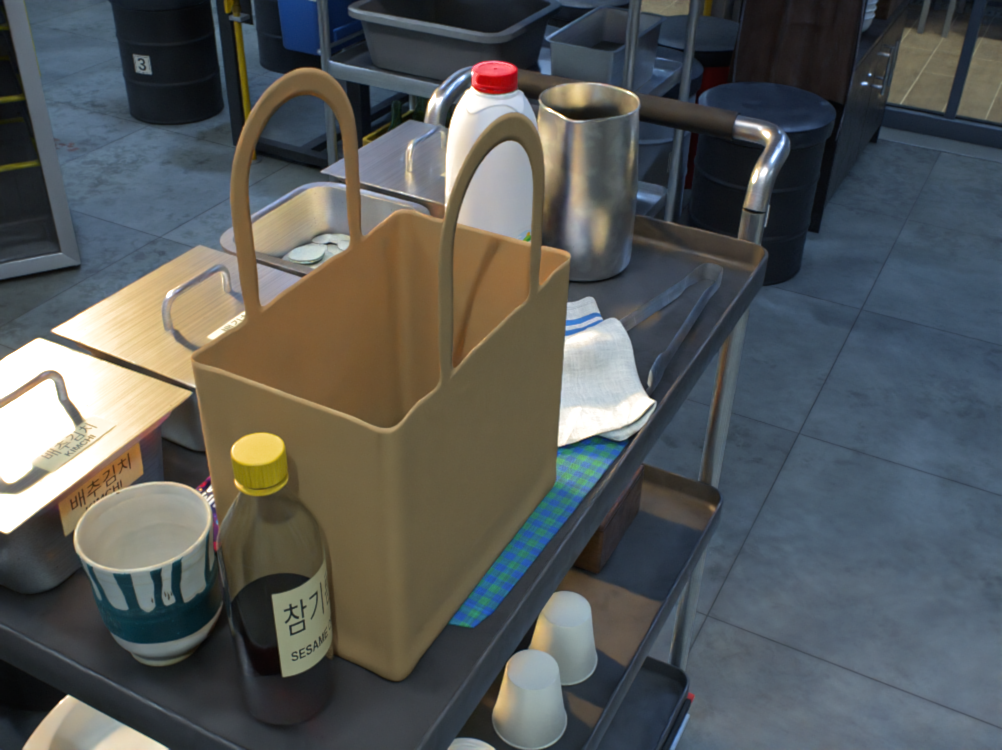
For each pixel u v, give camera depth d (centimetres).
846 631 186.7
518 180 95.9
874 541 205.6
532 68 265.1
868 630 187.0
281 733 64.6
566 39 243.8
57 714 96.3
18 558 70.4
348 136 69.6
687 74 259.9
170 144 354.4
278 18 401.7
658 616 113.6
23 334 257.9
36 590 72.6
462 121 94.0
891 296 283.3
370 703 66.6
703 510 131.9
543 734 102.4
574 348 92.9
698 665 179.7
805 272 293.0
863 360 257.6
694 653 181.8
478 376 64.8
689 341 101.9
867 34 310.3
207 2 358.7
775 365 254.9
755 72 295.8
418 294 81.7
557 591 120.1
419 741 64.4
